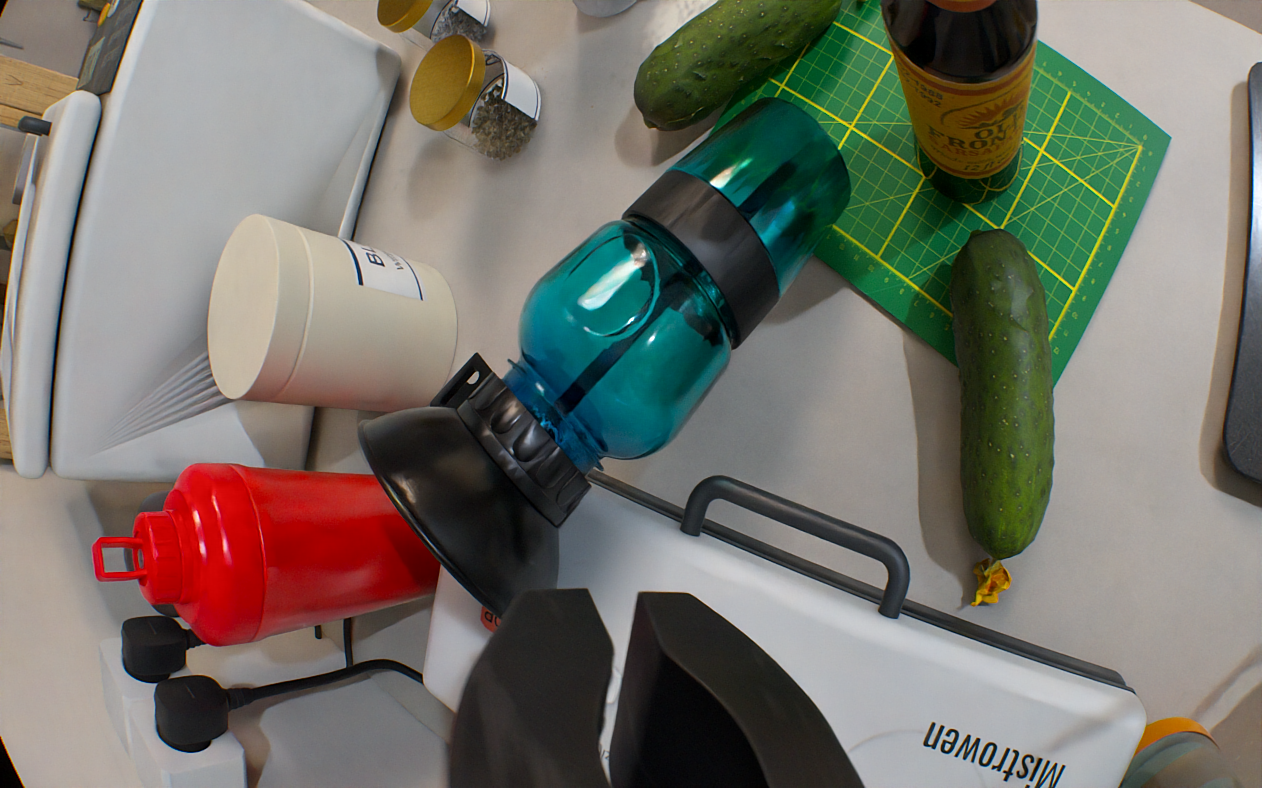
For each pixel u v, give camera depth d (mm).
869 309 351
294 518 305
